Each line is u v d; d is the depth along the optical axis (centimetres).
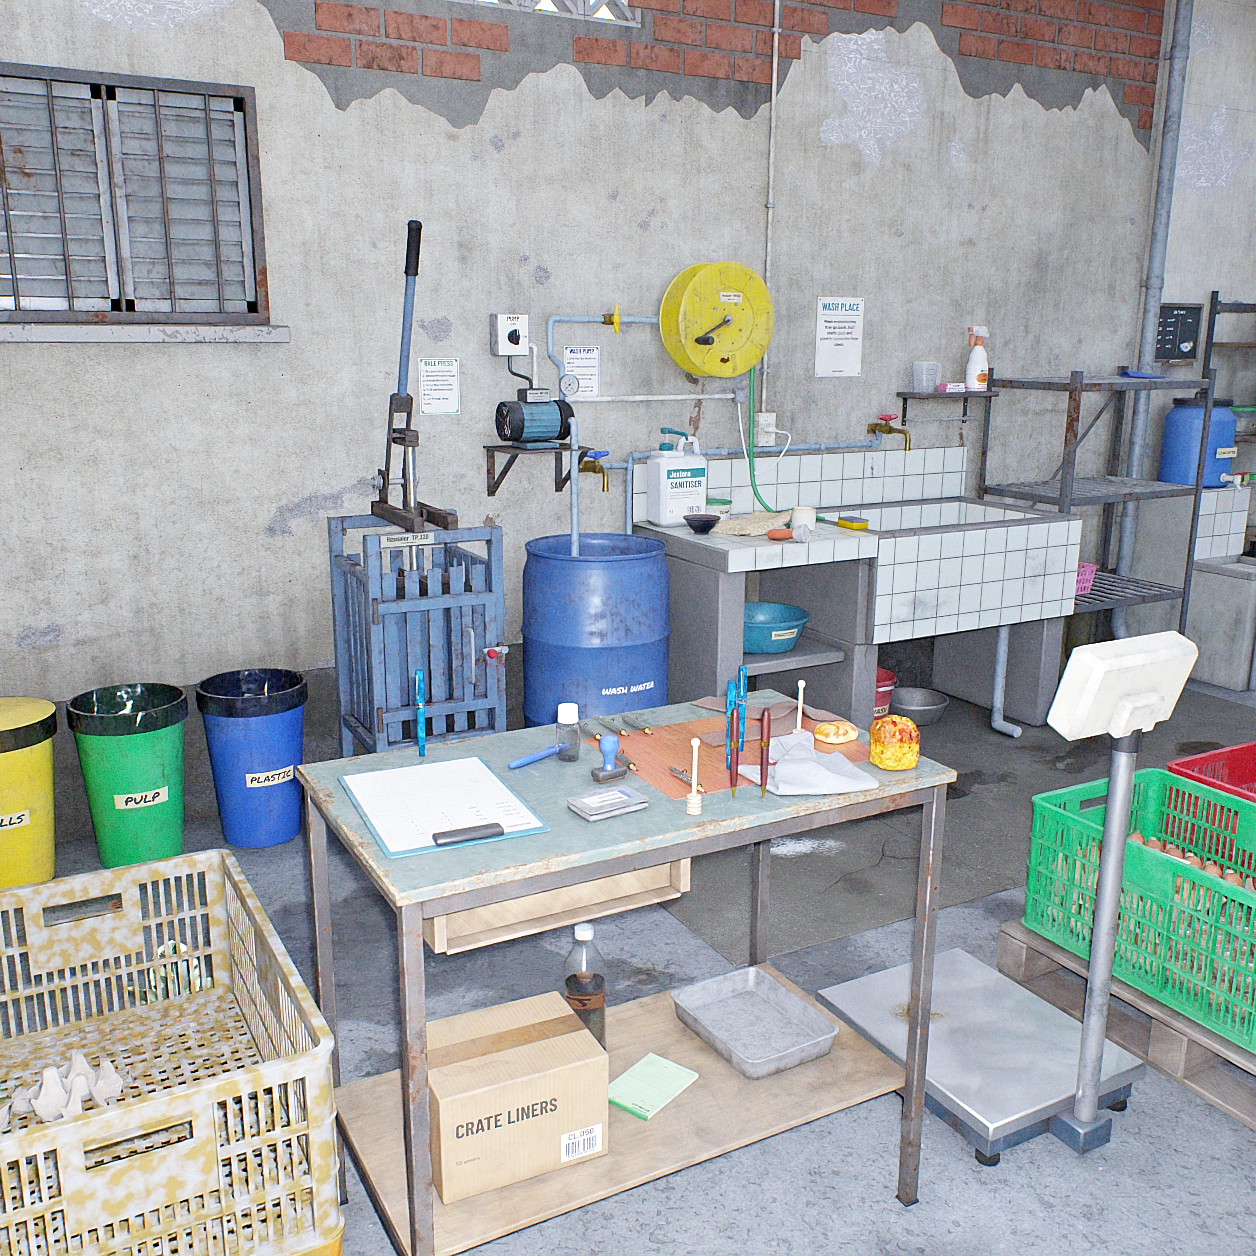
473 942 158.8
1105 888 204.5
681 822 166.3
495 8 355.2
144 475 336.3
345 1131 189.1
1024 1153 217.8
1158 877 239.9
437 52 349.6
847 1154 217.2
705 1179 210.6
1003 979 256.6
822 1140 220.9
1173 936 237.4
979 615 418.7
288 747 340.3
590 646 359.8
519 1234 197.6
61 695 338.1
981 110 448.6
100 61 310.3
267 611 360.7
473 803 171.7
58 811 344.3
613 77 377.2
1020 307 478.5
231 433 345.0
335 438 359.5
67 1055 171.4
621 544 396.2
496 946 289.6
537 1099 174.7
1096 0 463.7
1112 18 469.4
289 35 329.9
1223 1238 197.8
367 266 353.4
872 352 448.3
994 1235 198.0
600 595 356.9
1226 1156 217.4
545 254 378.9
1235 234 529.4
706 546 373.7
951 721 457.3
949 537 404.2
